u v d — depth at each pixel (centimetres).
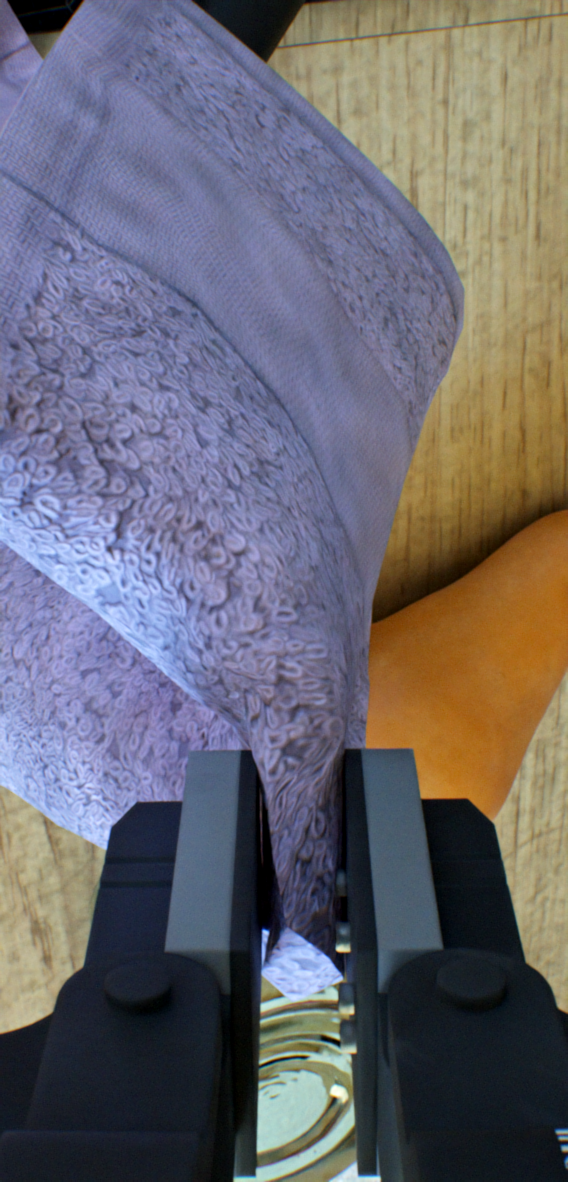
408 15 40.0
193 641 15.3
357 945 12.9
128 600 15.3
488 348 45.6
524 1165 9.7
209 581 15.0
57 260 15.7
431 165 42.2
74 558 15.1
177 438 15.2
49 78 18.0
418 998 12.1
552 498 48.9
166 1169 9.8
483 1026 11.8
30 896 50.3
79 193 16.7
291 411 17.4
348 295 20.8
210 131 20.0
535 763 54.2
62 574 15.3
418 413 21.9
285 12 34.8
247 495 15.4
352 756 15.8
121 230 16.8
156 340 15.9
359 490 18.9
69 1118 11.0
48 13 36.8
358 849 14.2
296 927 15.3
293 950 15.7
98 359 15.2
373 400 20.2
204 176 19.0
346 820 15.5
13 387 14.7
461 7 40.4
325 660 15.3
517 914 57.7
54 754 20.3
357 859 14.1
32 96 17.4
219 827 14.6
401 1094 11.1
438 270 23.8
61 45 18.7
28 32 36.9
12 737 21.2
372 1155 13.6
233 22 34.3
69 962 52.2
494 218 43.6
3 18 36.1
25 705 20.9
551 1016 11.9
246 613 15.1
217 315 17.1
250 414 16.3
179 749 18.7
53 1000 52.8
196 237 17.9
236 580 15.1
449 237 43.4
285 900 15.2
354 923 13.5
